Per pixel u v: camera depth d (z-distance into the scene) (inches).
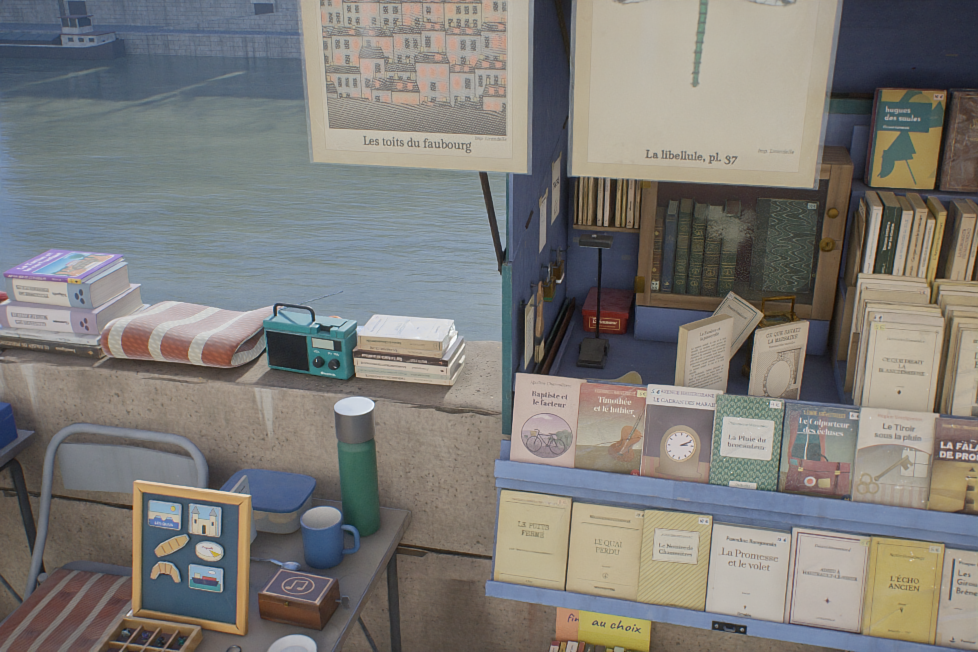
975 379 66.23
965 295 72.12
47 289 87.48
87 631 76.36
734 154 35.89
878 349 68.00
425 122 38.18
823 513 65.16
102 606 79.01
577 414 69.72
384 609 88.06
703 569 68.25
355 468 74.01
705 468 68.04
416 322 83.73
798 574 66.95
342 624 67.10
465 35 36.49
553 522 70.26
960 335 66.38
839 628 66.50
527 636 85.35
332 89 38.56
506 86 36.88
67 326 87.43
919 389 67.73
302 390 81.13
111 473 85.00
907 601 65.10
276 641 64.64
